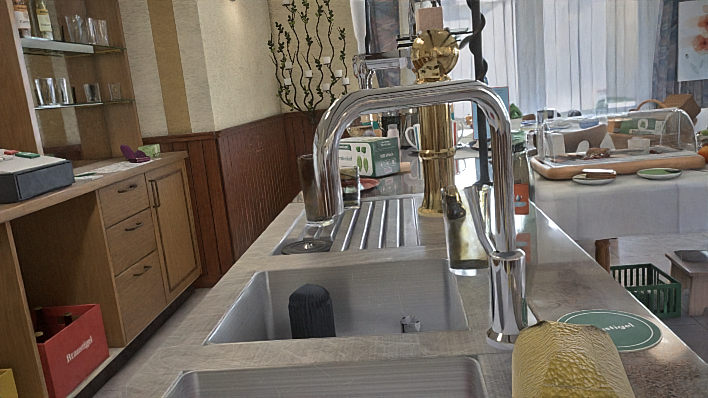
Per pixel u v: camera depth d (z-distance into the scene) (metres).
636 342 0.589
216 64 3.638
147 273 2.906
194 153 3.541
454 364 0.601
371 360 0.613
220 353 0.664
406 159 2.134
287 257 1.022
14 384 1.945
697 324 2.555
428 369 0.605
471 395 0.603
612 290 0.732
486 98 0.550
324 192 0.454
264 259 1.024
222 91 3.716
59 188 2.280
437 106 1.175
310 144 5.492
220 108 3.648
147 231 2.943
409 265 0.937
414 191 1.509
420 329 0.808
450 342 0.634
